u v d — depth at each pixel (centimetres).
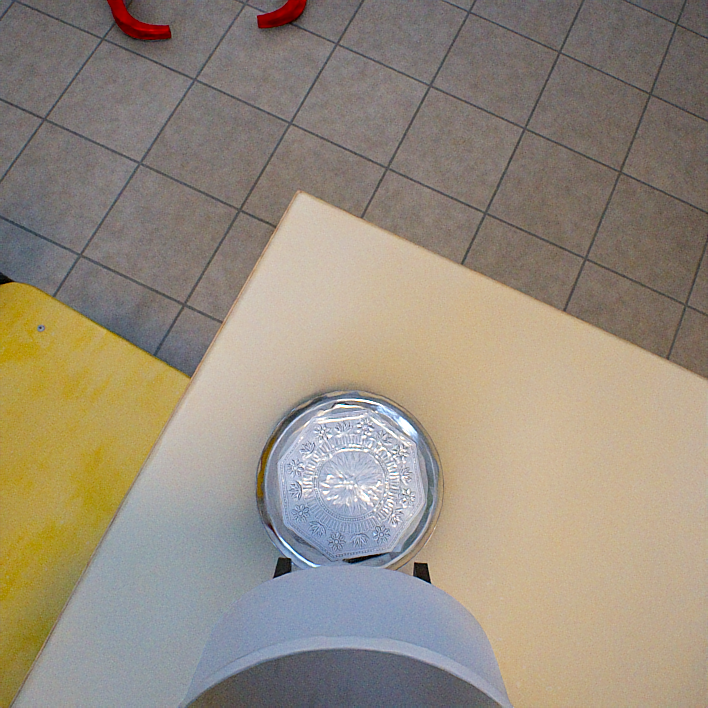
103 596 28.3
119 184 113.8
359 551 26.2
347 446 27.2
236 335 31.7
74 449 58.2
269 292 32.4
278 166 117.0
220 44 122.6
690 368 113.0
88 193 112.9
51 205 111.8
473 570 29.7
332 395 27.8
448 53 125.9
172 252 111.3
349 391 28.1
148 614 28.2
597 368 32.7
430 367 32.0
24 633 53.9
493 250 115.9
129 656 27.7
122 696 27.3
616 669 29.1
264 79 121.4
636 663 29.2
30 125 115.4
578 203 119.6
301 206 33.8
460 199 118.0
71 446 58.2
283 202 115.3
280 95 120.8
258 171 116.4
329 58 123.6
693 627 29.8
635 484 31.3
